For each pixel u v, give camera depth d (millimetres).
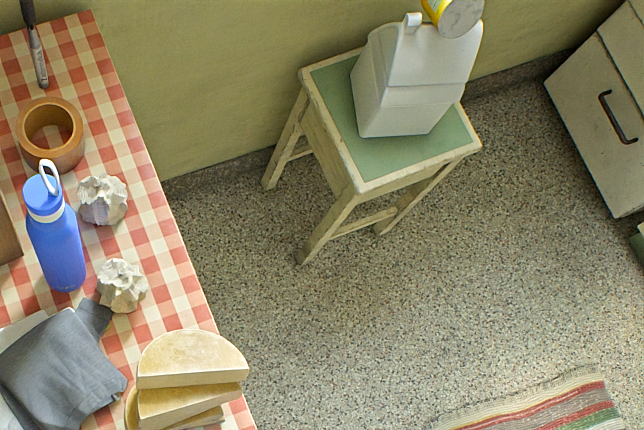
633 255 1687
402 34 1031
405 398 1605
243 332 1629
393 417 1596
